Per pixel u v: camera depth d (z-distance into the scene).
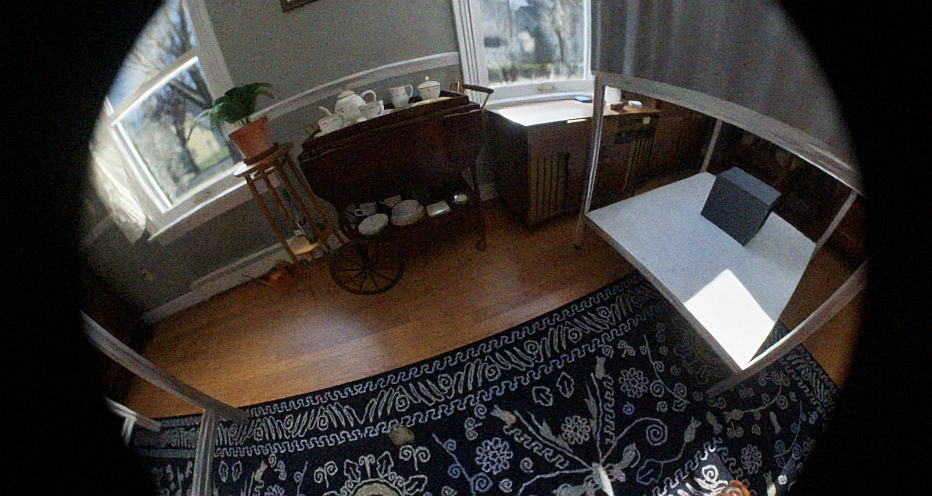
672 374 0.672
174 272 1.069
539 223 1.391
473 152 0.877
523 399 0.728
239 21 0.568
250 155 0.705
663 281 0.720
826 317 0.219
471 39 0.985
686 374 0.656
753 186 0.694
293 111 0.930
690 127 1.350
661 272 0.748
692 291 0.665
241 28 0.592
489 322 0.972
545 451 0.595
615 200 1.473
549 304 0.993
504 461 0.592
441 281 1.166
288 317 1.099
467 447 0.635
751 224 0.689
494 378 0.796
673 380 0.656
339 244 1.468
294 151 1.047
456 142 0.831
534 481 0.535
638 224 0.947
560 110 1.053
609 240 0.943
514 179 1.207
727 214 0.793
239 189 0.976
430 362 0.868
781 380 0.492
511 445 0.625
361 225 1.083
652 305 0.891
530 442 0.623
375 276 1.247
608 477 0.499
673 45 0.376
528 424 0.665
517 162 1.106
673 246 0.825
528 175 1.056
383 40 0.882
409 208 1.129
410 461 0.612
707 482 0.387
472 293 1.091
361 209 1.125
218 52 0.592
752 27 0.202
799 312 0.637
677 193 1.085
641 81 0.520
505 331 0.927
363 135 0.725
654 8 0.364
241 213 1.103
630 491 0.451
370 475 0.577
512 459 0.593
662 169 1.518
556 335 0.881
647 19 0.397
